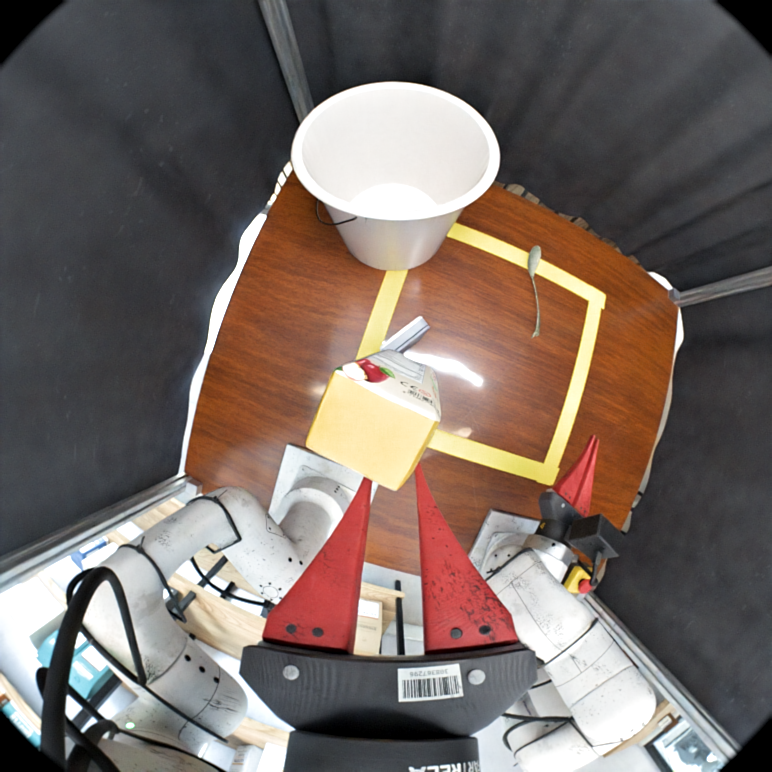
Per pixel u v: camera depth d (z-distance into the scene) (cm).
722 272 38.4
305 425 57.6
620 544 27.1
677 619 28.6
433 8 18.0
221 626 73.7
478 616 9.2
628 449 58.2
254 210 54.2
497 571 29.4
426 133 39.9
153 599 14.2
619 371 57.8
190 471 57.6
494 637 8.2
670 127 20.1
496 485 58.0
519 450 57.9
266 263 56.9
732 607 18.2
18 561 11.5
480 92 33.8
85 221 19.3
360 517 15.6
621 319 57.6
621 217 46.8
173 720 7.9
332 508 48.8
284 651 7.5
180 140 26.5
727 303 39.7
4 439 13.6
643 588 42.3
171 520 21.4
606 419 58.0
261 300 57.1
